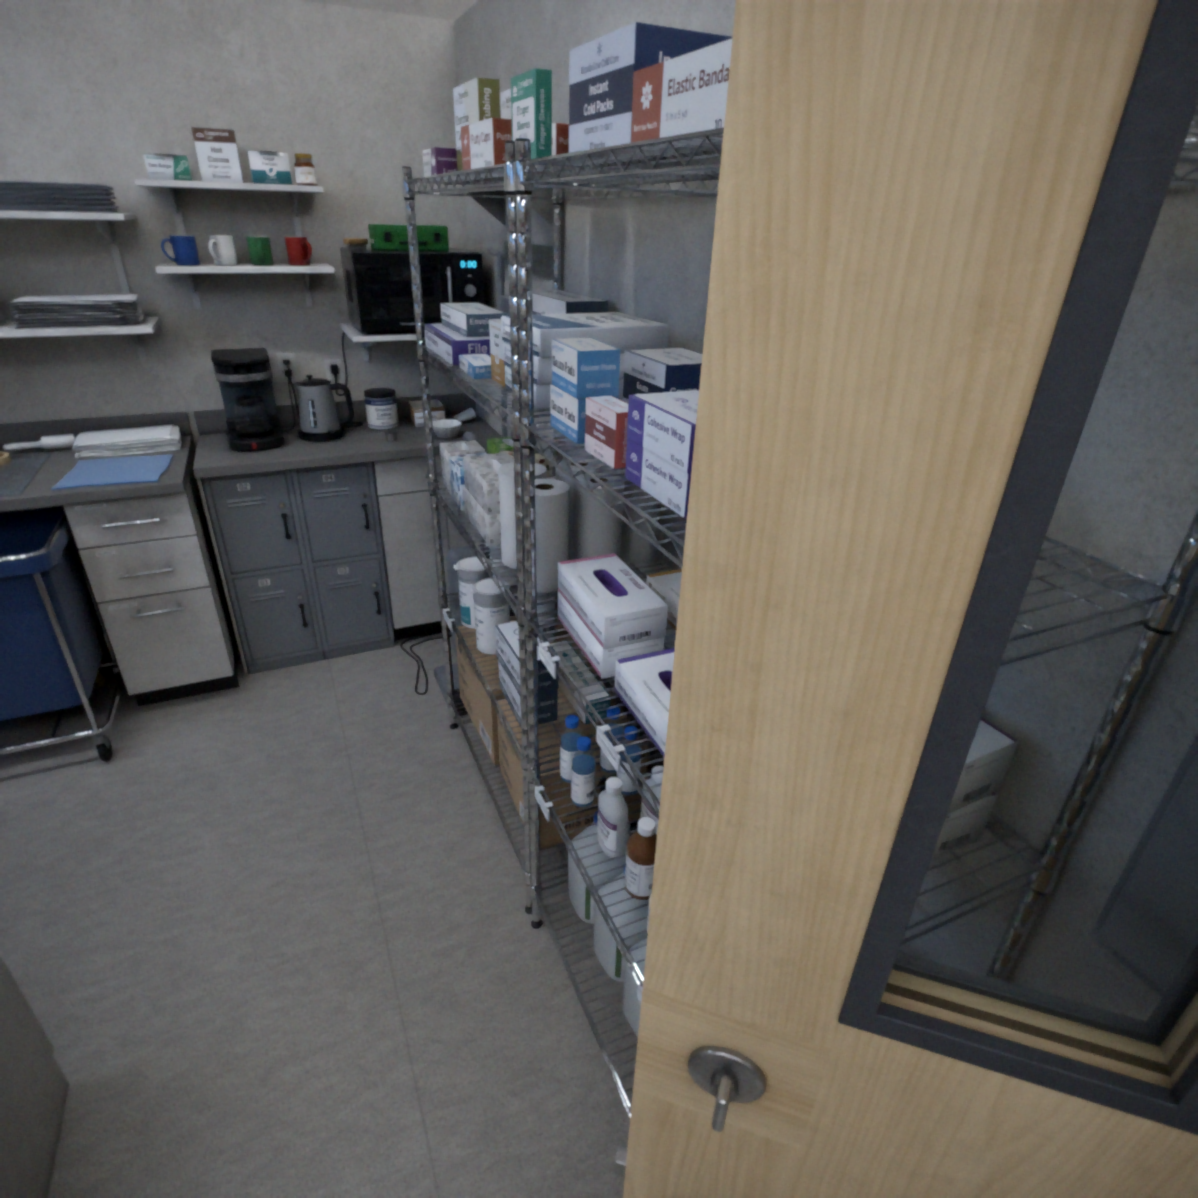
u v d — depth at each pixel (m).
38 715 2.707
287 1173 1.440
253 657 2.944
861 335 0.258
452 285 2.657
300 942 1.896
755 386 0.277
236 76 2.464
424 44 2.636
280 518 2.740
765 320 0.265
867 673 0.316
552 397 1.254
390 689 2.911
